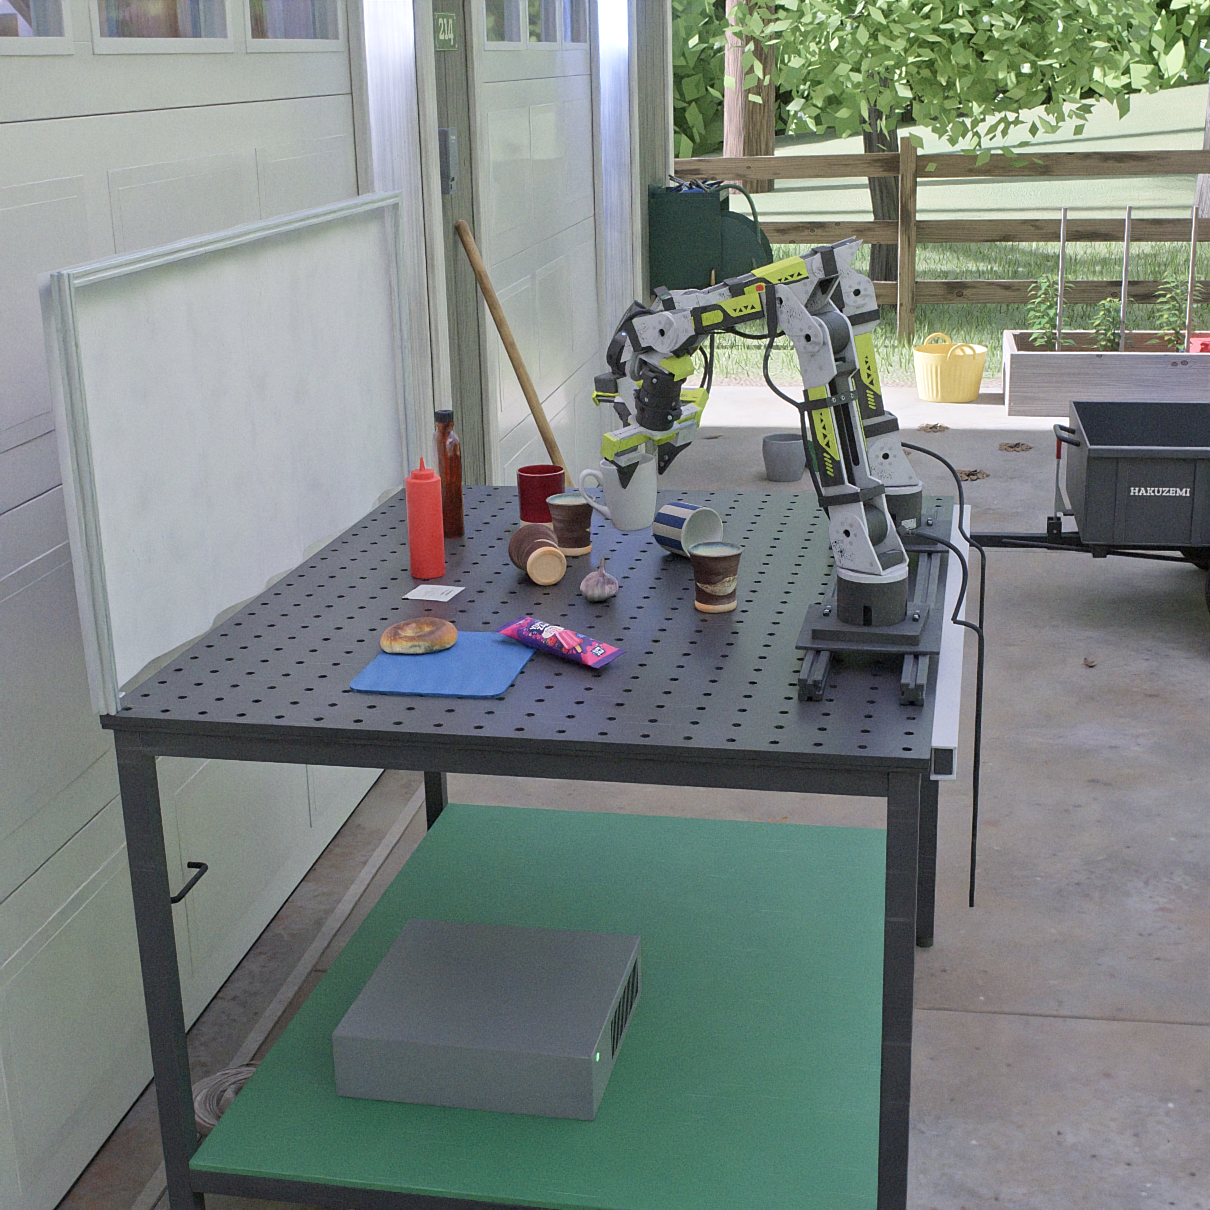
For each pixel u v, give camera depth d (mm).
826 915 3132
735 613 2617
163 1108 2451
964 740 4529
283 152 3597
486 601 2707
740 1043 2734
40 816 2656
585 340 6893
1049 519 5521
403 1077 2587
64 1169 2761
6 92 2505
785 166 10562
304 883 3836
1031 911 3624
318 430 3044
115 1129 2945
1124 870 3792
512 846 3440
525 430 5879
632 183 7020
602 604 2677
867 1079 2628
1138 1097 2971
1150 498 5091
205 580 2591
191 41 3124
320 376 3037
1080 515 5240
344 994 2908
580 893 3239
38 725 2639
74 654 2749
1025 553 6177
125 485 2368
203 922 3281
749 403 8933
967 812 4102
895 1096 2215
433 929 2896
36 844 2645
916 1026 3210
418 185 4083
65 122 2683
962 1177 2774
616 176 7003
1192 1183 2741
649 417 2565
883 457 2830
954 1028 3200
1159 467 5061
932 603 2537
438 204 4167
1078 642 5245
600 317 7150
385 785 4345
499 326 4440
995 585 5820
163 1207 2751
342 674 2401
